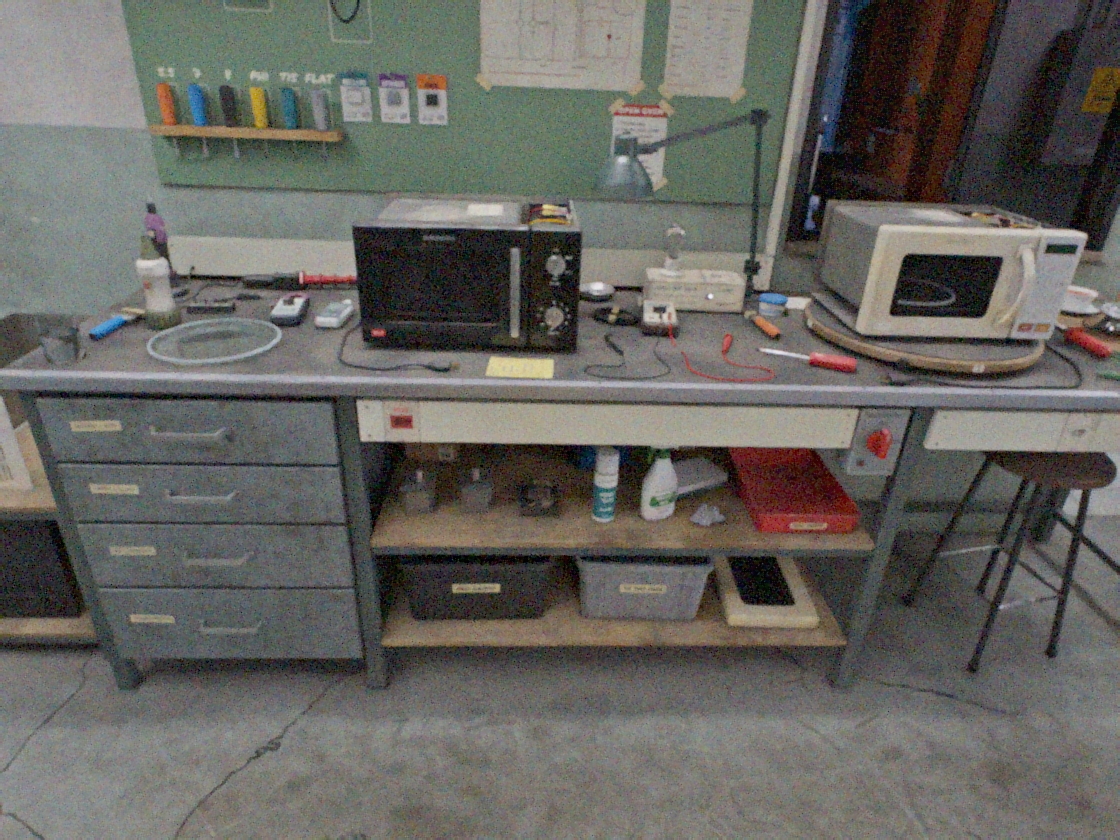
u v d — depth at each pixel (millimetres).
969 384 1548
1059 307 1611
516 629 1844
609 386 1461
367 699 1830
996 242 1537
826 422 1537
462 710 1811
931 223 1649
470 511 1763
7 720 1731
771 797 1628
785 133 1945
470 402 1482
